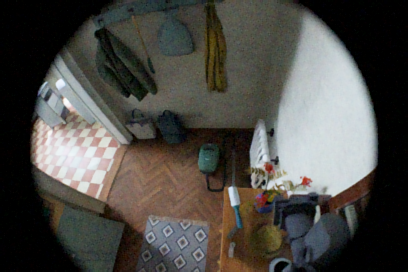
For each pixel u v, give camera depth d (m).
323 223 0.206
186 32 1.081
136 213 1.712
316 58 0.567
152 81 1.588
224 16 1.073
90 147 2.398
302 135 0.733
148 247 1.491
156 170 1.996
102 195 1.884
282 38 0.964
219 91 1.559
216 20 0.986
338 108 0.454
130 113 2.149
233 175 1.783
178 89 1.721
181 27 1.054
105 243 1.291
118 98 1.922
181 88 1.705
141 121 2.168
